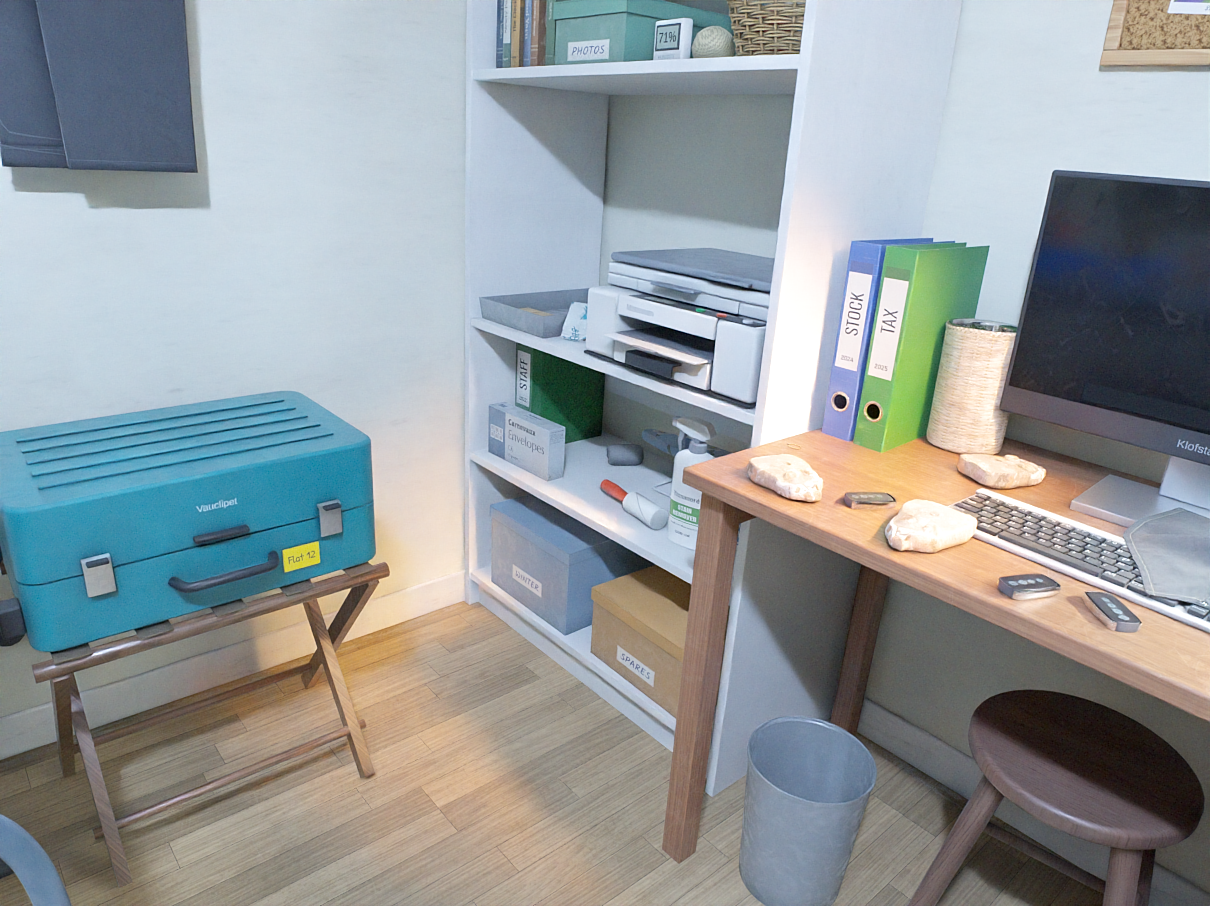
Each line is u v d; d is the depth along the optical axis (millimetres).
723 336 1364
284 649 1901
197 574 1225
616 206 2081
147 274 1488
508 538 2023
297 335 1710
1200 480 1116
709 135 1813
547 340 1755
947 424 1313
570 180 2003
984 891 1408
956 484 1193
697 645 1288
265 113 1537
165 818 1456
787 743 1444
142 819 1344
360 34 1606
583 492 1856
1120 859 992
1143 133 1193
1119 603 858
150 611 1194
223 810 1484
